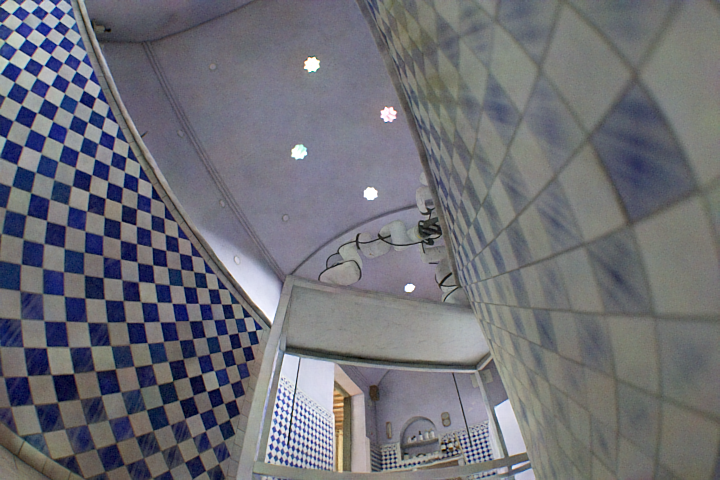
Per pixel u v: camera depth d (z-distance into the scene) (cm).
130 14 98.1
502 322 41.8
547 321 22.3
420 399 387.1
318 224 311.3
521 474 97.1
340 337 100.3
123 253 48.3
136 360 42.3
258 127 245.5
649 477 5.3
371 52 216.1
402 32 32.8
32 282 24.3
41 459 12.4
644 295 8.3
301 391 229.4
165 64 168.5
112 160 49.1
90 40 37.9
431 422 361.9
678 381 5.3
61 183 33.7
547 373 24.2
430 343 104.0
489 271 42.0
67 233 34.2
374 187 307.0
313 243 314.2
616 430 10.2
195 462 42.5
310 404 233.0
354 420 351.3
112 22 91.4
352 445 317.2
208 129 213.5
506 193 24.6
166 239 63.5
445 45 21.8
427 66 30.8
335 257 328.0
